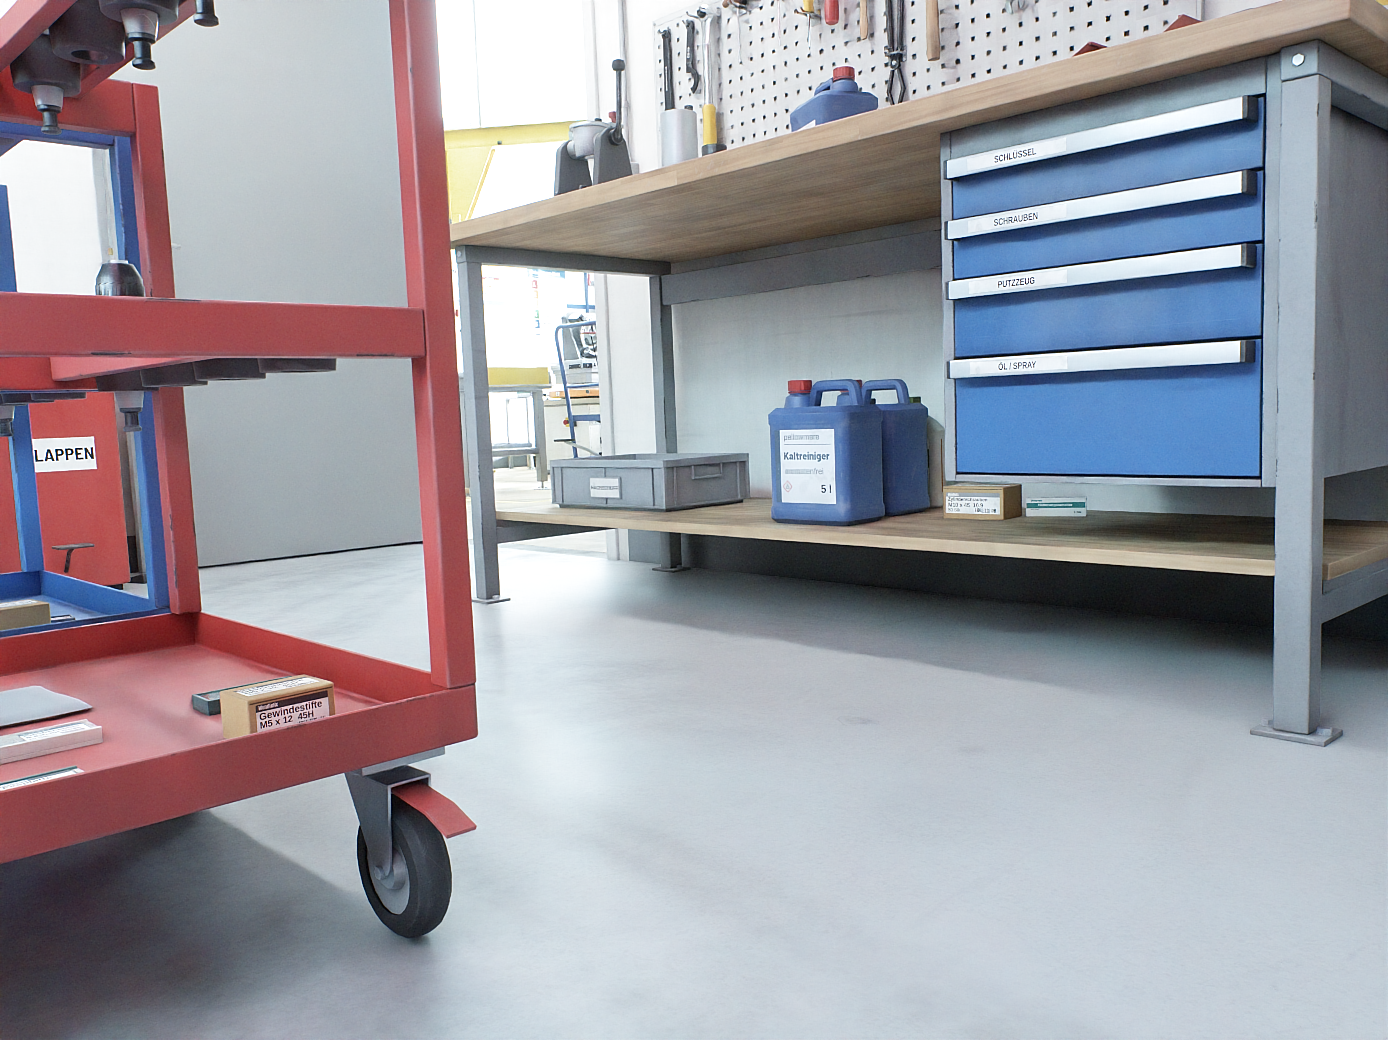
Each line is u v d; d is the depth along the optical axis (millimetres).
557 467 2831
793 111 2602
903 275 2651
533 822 1264
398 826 963
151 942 1003
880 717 1632
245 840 1243
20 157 3380
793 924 990
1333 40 1368
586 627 2411
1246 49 1391
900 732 1554
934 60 2490
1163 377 1550
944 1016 833
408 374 4140
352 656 1139
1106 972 887
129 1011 885
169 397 1390
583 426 8445
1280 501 1441
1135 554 1655
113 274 1247
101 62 1131
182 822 1308
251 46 3710
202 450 3671
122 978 939
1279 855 1096
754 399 3029
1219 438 1504
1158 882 1046
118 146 1409
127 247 1422
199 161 3620
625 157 2422
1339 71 1410
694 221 2496
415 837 954
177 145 3574
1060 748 1456
